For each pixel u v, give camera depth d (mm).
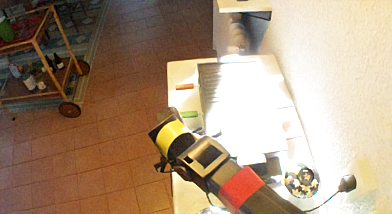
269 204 332
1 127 1986
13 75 1989
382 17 418
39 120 2018
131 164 1767
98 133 1925
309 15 755
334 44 635
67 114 1974
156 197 1621
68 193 1636
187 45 2463
